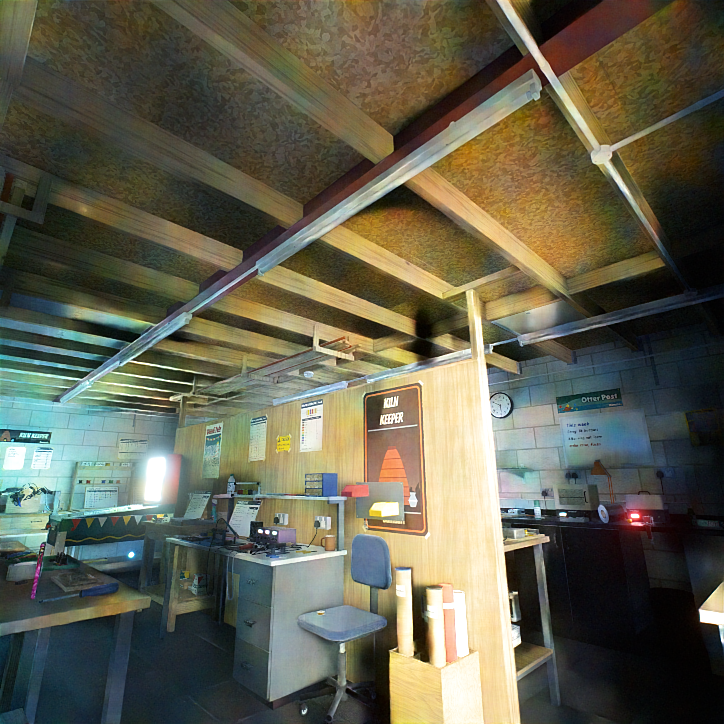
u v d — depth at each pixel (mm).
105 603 1224
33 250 2241
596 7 1074
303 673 2553
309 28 1267
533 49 1165
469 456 2418
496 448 4773
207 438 4902
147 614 4173
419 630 2430
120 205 2028
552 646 2498
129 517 4530
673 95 1495
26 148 1709
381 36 1291
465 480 2406
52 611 1150
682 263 2607
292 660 2521
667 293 3066
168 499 4822
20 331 3557
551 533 3640
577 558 3460
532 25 1177
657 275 2798
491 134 1657
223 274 2616
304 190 1965
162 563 5122
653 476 3675
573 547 3497
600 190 1979
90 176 1867
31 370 4505
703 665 2930
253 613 2614
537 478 4382
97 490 6160
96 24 1252
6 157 1743
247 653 2578
